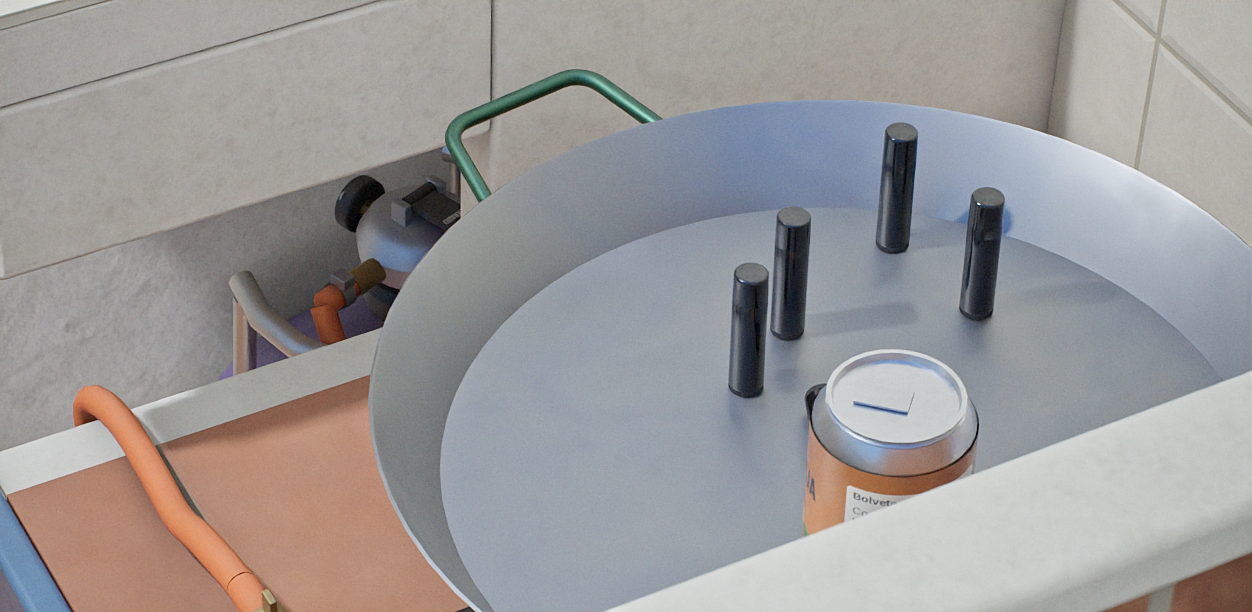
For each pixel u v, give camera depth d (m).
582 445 1.473
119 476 1.657
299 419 1.693
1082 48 1.814
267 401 1.714
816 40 1.738
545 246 1.557
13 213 1.542
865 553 0.971
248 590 1.513
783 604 0.954
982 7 1.786
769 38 1.719
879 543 0.974
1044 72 1.843
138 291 2.157
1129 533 0.981
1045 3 1.809
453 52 1.617
